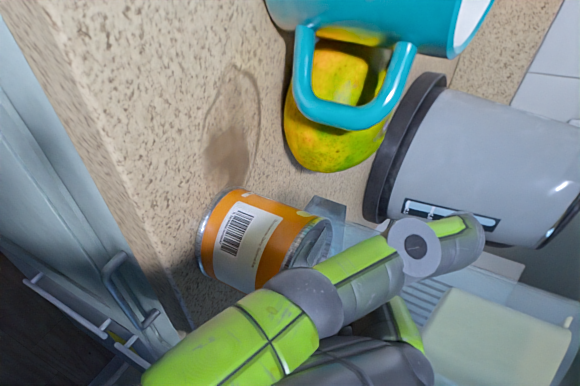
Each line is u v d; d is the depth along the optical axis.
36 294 1.146
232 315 0.076
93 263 0.412
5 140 0.285
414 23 0.148
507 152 0.380
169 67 0.155
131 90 0.146
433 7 0.140
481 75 0.519
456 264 0.099
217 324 0.075
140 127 0.157
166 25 0.145
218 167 0.211
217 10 0.161
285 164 0.272
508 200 0.394
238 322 0.074
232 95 0.193
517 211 0.396
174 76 0.159
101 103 0.139
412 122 0.411
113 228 0.305
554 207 0.379
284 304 0.077
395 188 0.445
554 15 0.442
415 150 0.413
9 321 1.115
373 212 0.482
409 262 0.090
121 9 0.129
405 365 0.074
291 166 0.281
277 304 0.077
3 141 0.285
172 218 0.202
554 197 0.375
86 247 0.377
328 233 0.231
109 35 0.130
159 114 0.162
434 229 0.095
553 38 0.473
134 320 0.388
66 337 1.332
